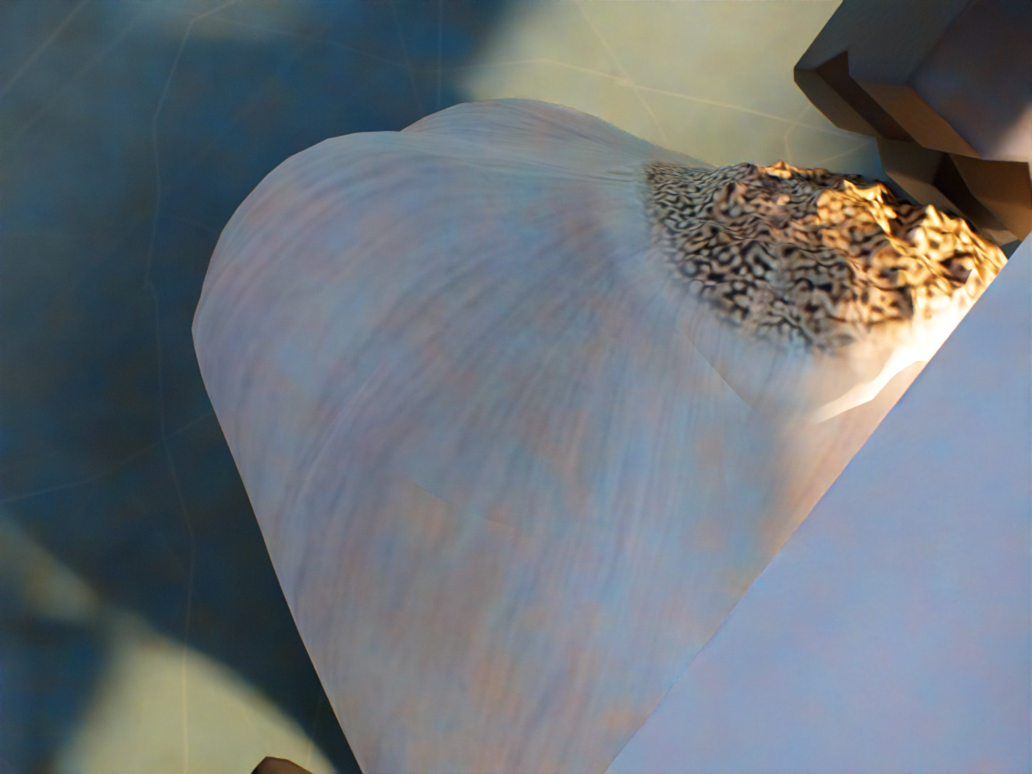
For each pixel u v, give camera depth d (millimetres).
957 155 88
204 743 126
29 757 125
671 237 88
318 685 126
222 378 83
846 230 86
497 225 84
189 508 126
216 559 126
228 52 127
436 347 78
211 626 126
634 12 129
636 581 77
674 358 82
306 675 126
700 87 129
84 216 127
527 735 78
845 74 88
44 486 126
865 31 86
